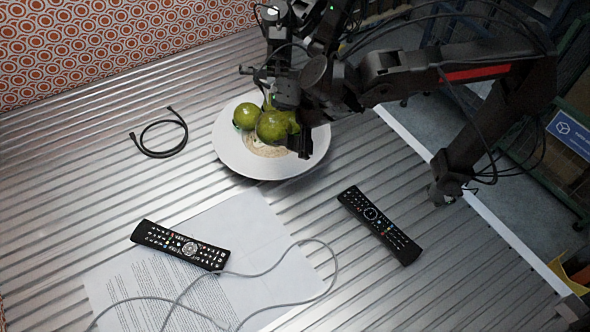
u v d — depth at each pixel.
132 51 1.144
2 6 0.883
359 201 0.883
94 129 1.027
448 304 0.770
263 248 0.834
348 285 0.801
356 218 0.883
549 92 0.597
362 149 1.005
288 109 0.656
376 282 0.801
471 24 1.602
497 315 0.758
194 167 0.959
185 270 0.801
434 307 0.766
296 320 0.746
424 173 0.968
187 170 0.953
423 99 2.269
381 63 0.588
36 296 0.773
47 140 1.001
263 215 0.882
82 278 0.785
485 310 0.764
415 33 2.543
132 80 1.147
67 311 0.757
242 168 0.908
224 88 1.132
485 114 0.692
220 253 0.801
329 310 0.758
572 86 1.892
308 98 0.683
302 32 0.883
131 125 1.038
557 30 1.587
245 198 0.908
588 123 1.521
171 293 0.771
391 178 0.954
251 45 1.260
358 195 0.894
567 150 1.712
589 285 1.515
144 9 1.074
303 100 0.663
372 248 0.840
